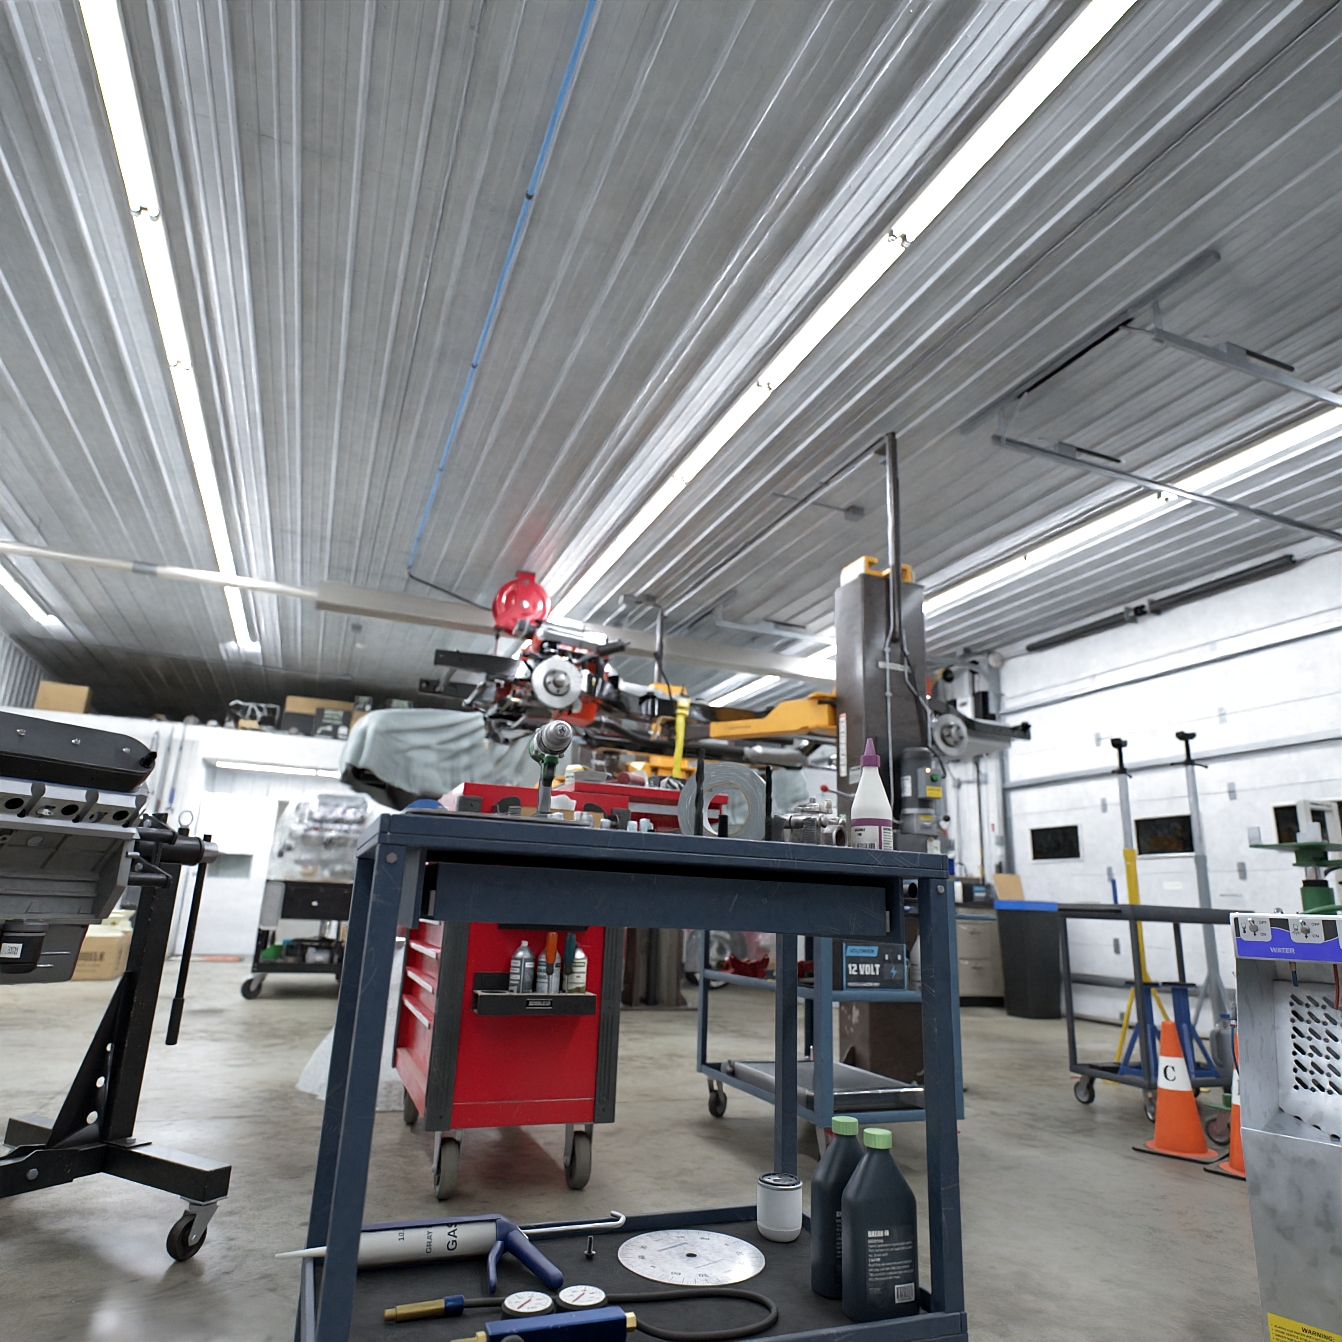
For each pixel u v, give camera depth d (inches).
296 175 143.05
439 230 153.99
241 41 121.75
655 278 164.09
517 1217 90.94
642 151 136.75
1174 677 292.62
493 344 185.48
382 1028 39.01
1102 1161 122.25
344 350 188.33
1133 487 234.32
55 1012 223.69
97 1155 84.53
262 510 270.46
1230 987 261.14
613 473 238.41
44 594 357.16
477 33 118.44
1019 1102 160.54
